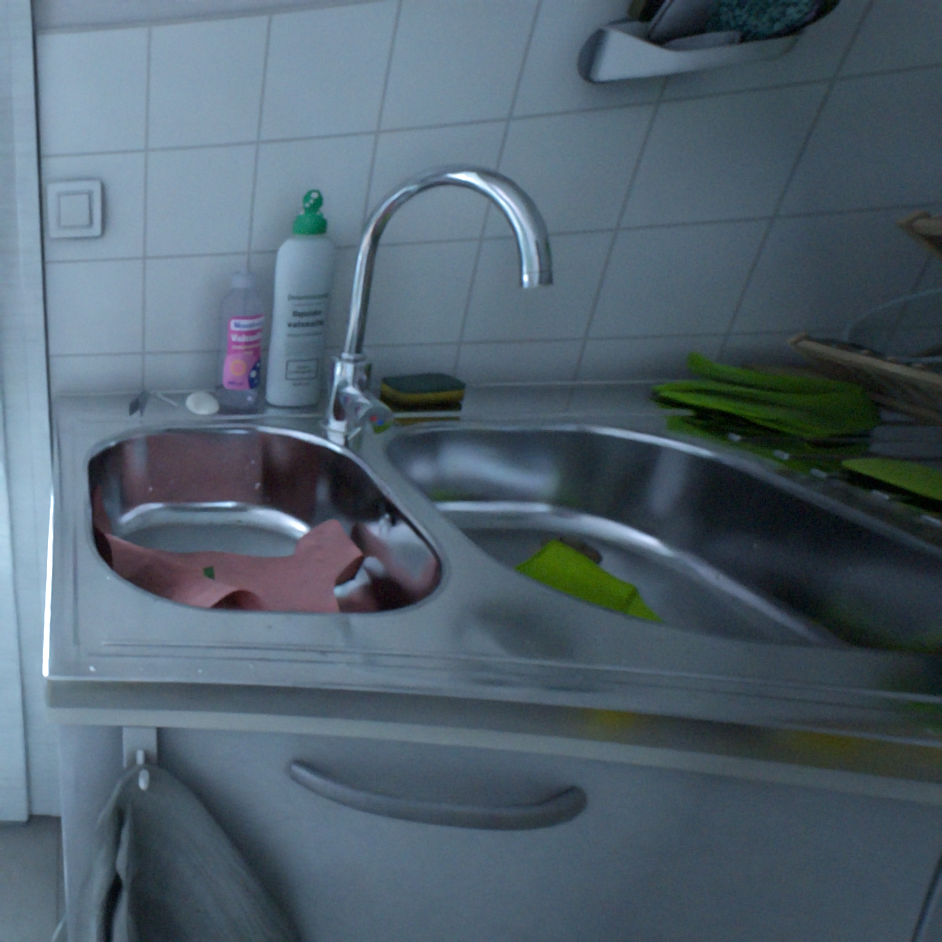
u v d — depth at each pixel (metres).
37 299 1.057
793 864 0.595
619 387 1.051
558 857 0.613
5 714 1.323
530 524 0.994
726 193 0.977
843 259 1.000
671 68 0.834
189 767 0.613
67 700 0.568
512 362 1.065
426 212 0.996
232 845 0.596
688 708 0.537
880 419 0.913
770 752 0.537
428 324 1.051
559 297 1.029
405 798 0.573
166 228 1.020
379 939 0.659
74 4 0.935
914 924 0.602
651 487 0.932
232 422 1.000
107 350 1.091
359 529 0.881
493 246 1.008
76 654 0.583
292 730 0.570
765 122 0.949
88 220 1.008
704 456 0.888
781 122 0.948
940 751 0.526
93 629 0.614
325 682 0.550
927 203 0.976
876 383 0.907
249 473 1.009
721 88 0.937
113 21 0.939
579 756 0.557
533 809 0.570
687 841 0.596
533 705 0.539
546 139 0.960
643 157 0.965
